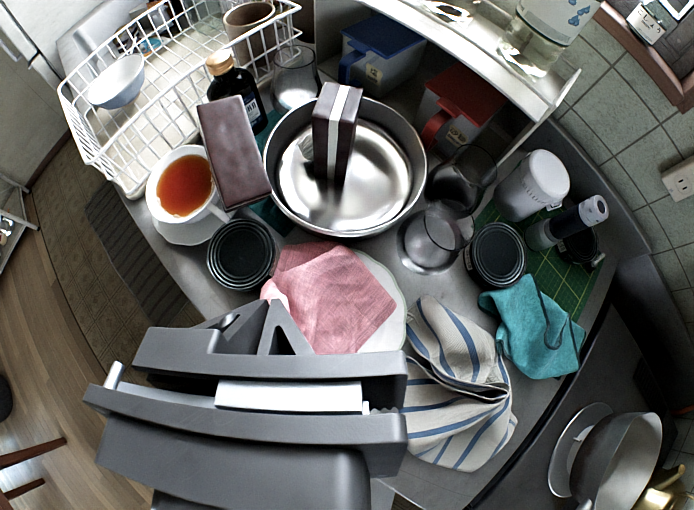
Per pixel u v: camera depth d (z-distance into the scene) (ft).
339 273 1.051
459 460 1.011
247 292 1.101
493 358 1.023
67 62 1.325
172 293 3.506
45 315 3.138
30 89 2.272
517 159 1.360
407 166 1.223
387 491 1.419
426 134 1.087
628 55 0.590
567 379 1.194
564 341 1.142
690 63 0.409
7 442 2.201
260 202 1.179
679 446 1.034
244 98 1.000
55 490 2.290
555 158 0.983
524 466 1.026
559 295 1.209
